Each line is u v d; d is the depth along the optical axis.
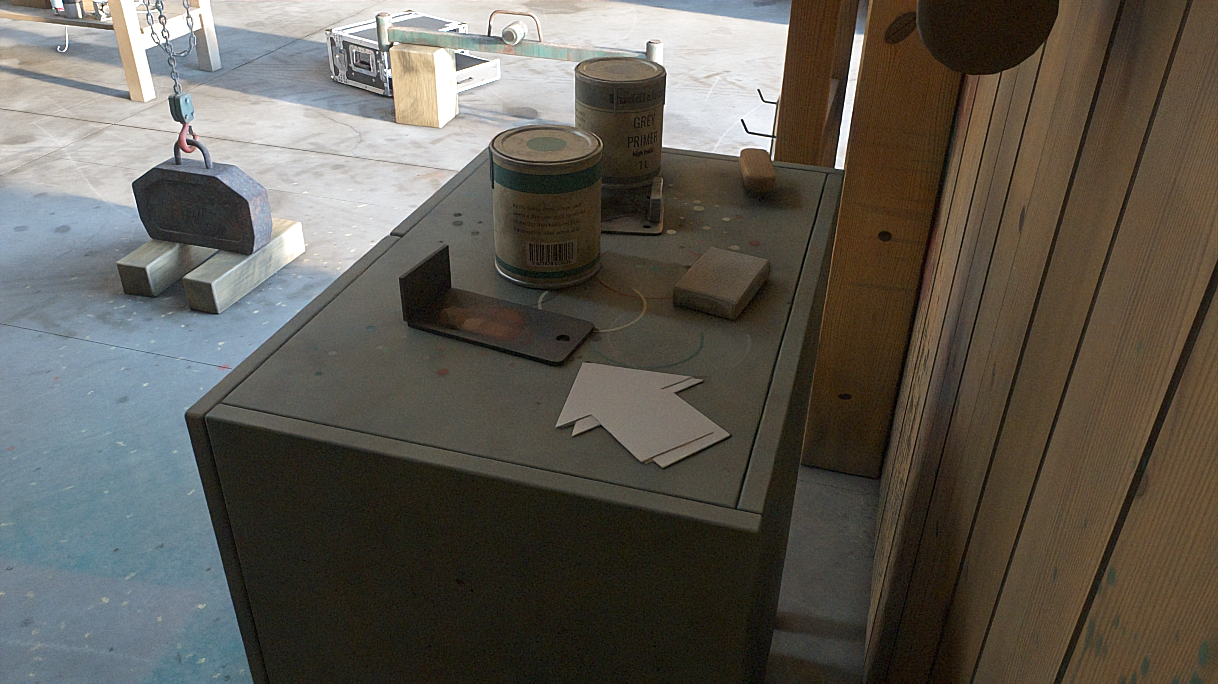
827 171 1.235
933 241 1.756
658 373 0.829
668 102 4.347
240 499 0.805
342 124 4.001
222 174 2.691
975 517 0.804
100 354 2.505
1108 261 0.525
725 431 0.764
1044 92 0.826
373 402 0.788
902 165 1.788
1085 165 0.612
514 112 4.181
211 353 2.522
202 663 1.690
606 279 0.976
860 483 2.145
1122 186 0.515
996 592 0.664
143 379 2.415
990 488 0.756
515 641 0.800
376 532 0.779
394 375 0.822
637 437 0.753
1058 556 0.518
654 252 1.030
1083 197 0.604
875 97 1.741
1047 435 0.591
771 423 0.777
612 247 1.038
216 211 2.740
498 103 4.277
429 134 3.927
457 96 4.103
